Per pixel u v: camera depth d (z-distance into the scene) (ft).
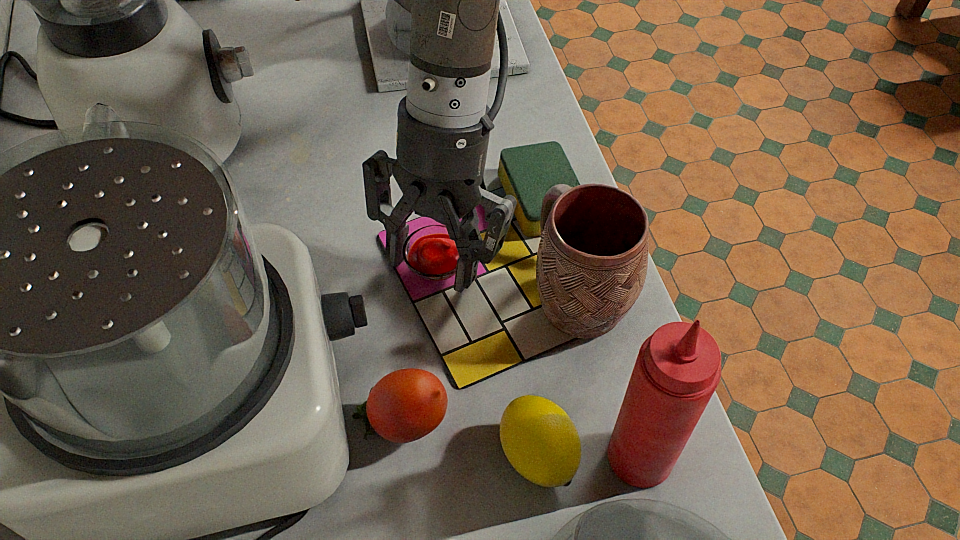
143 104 2.306
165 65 2.306
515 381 2.191
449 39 1.810
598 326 2.157
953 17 7.951
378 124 2.794
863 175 6.680
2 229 1.463
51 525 1.632
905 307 5.891
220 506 1.770
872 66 7.511
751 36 7.772
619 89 7.304
